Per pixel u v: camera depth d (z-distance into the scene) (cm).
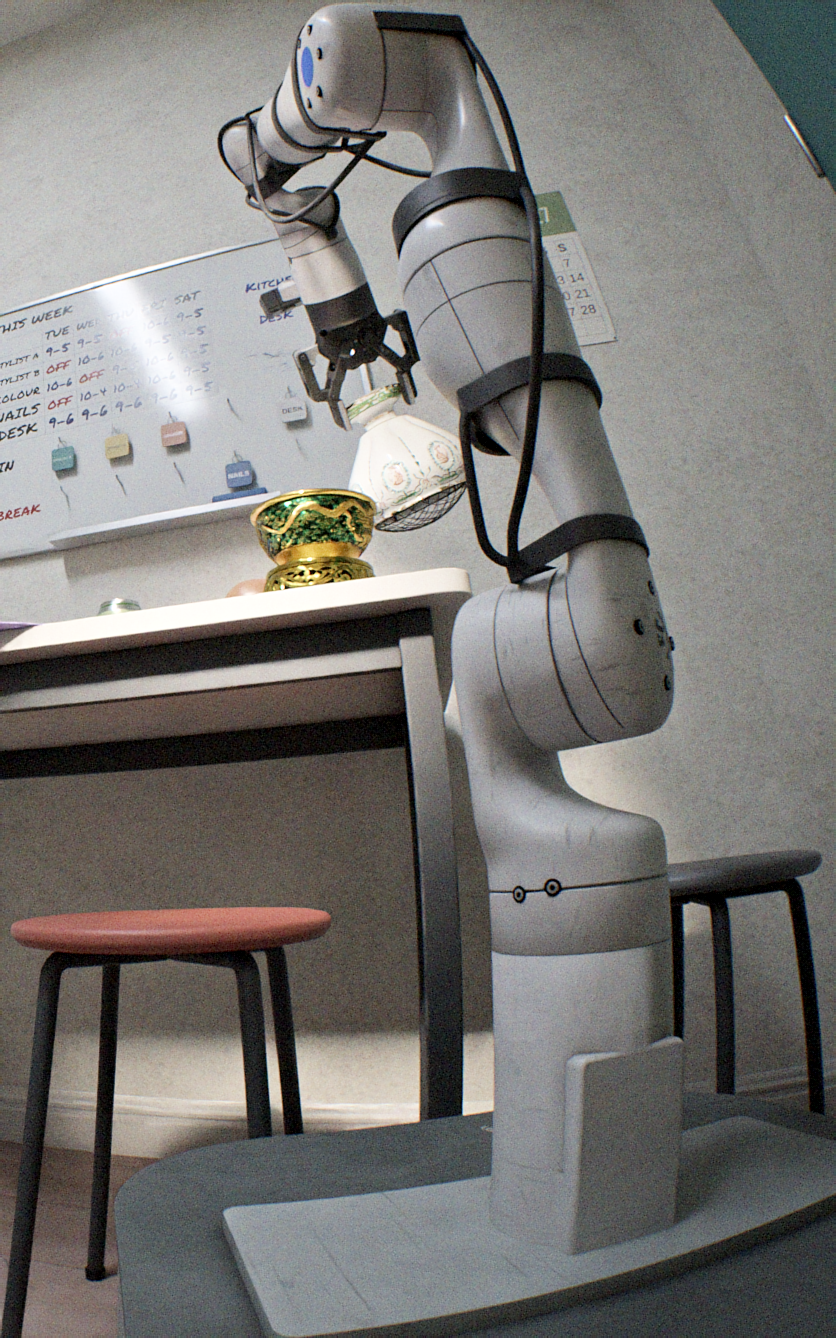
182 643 81.4
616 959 30.9
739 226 114.0
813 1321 16.4
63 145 192.5
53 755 146.5
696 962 98.8
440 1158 45.4
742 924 96.5
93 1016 141.6
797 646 100.4
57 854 152.1
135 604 114.9
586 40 134.0
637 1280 24.3
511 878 35.5
